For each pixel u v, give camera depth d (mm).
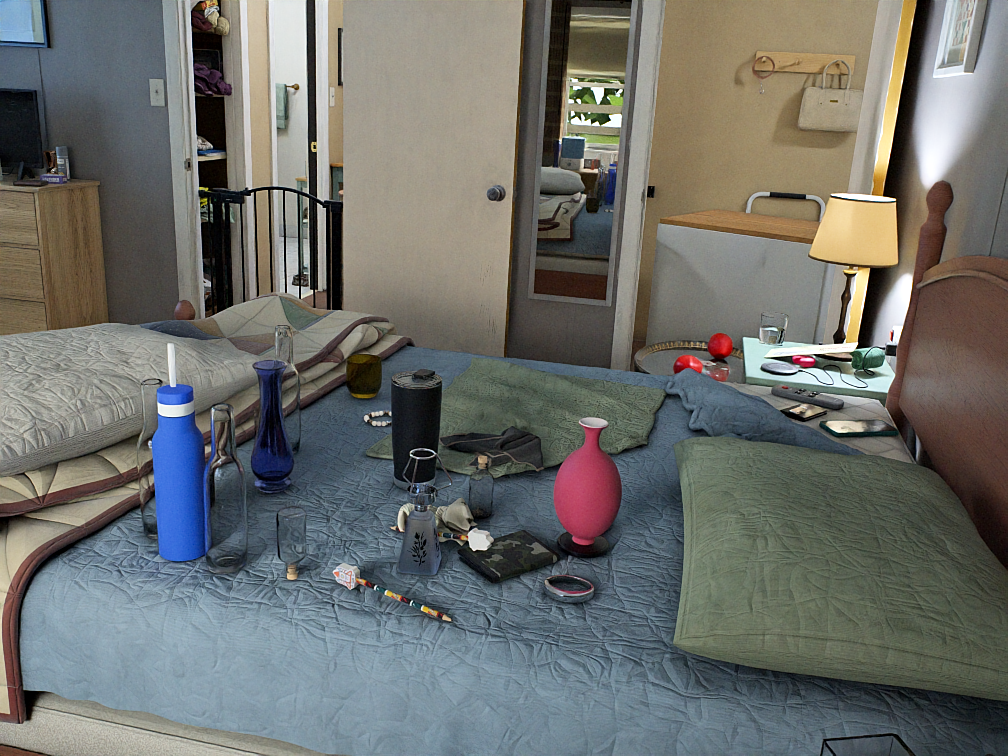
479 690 1122
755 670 1124
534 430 1860
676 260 4039
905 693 1097
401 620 1189
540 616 1220
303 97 7480
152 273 4234
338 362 2135
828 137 4584
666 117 4729
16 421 1320
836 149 4591
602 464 1340
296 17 7306
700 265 3975
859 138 3264
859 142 3243
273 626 1185
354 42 3653
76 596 1237
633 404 2050
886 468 1413
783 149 4647
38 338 1612
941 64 2430
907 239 2648
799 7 4448
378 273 3892
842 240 2478
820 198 4655
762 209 4752
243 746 1258
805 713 1062
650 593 1289
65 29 3987
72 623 1234
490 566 1308
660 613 1240
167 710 1236
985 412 1569
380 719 1159
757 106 4617
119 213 4184
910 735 1036
